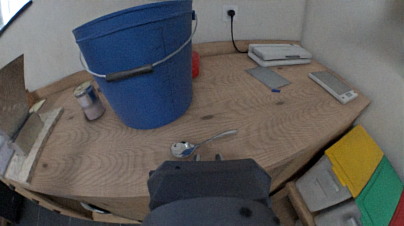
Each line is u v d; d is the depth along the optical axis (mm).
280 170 405
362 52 368
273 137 301
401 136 178
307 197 445
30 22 276
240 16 628
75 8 379
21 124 211
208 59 669
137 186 223
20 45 300
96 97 362
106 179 226
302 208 439
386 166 208
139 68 221
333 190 295
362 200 180
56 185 182
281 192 625
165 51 237
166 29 214
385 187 153
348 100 359
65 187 187
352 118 324
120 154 279
